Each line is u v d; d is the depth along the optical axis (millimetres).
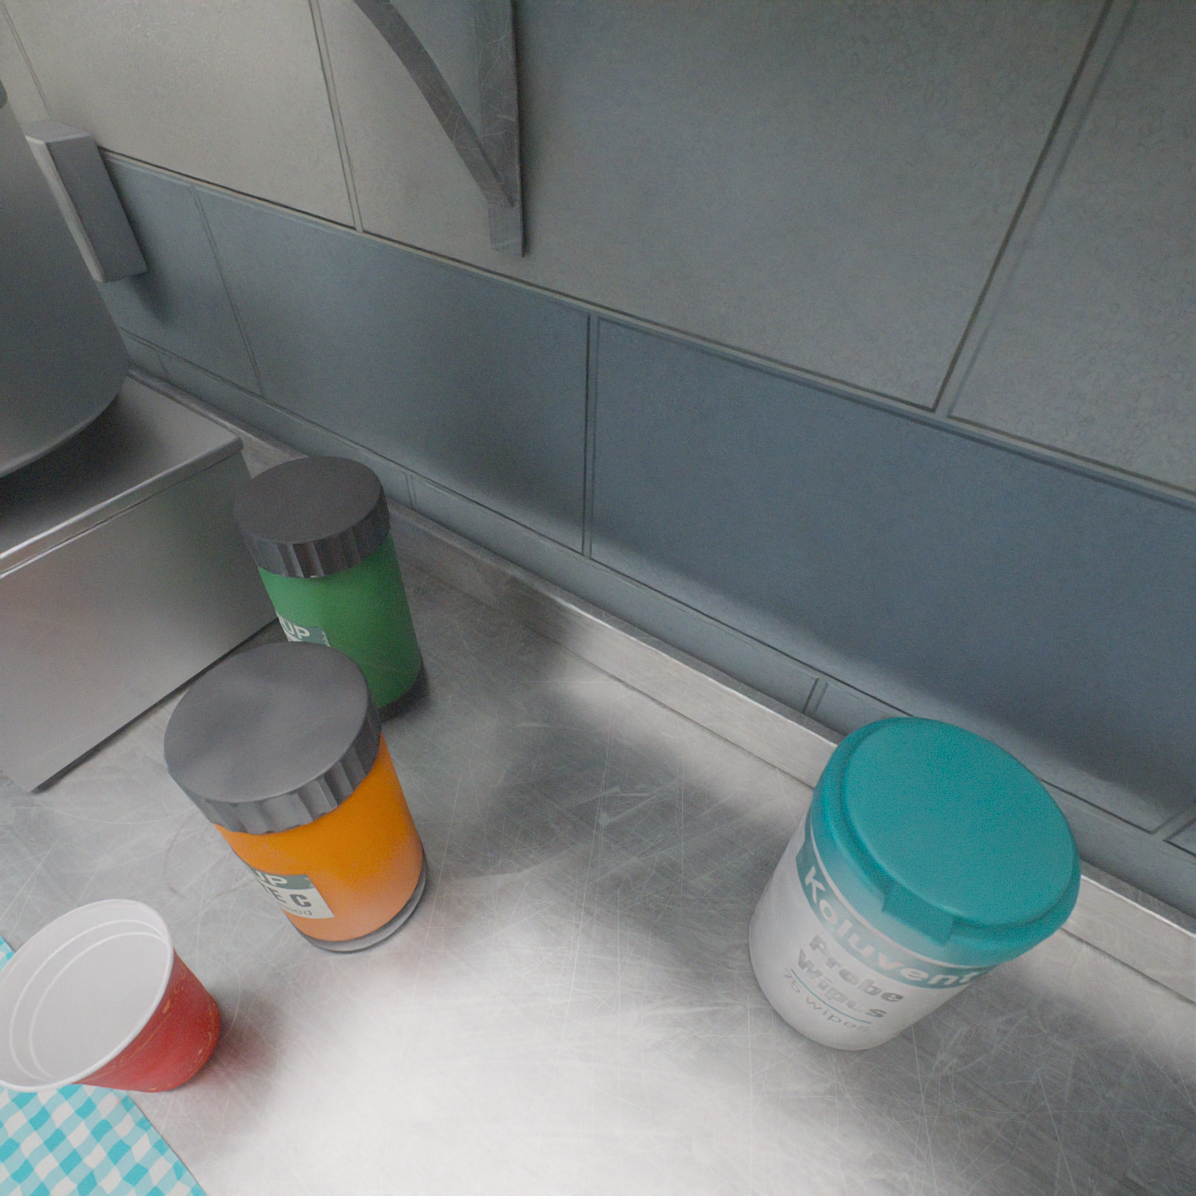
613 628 549
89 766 515
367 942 425
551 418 475
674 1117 376
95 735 519
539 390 466
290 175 484
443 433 557
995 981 429
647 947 437
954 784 301
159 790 503
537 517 550
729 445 403
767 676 501
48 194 417
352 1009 408
